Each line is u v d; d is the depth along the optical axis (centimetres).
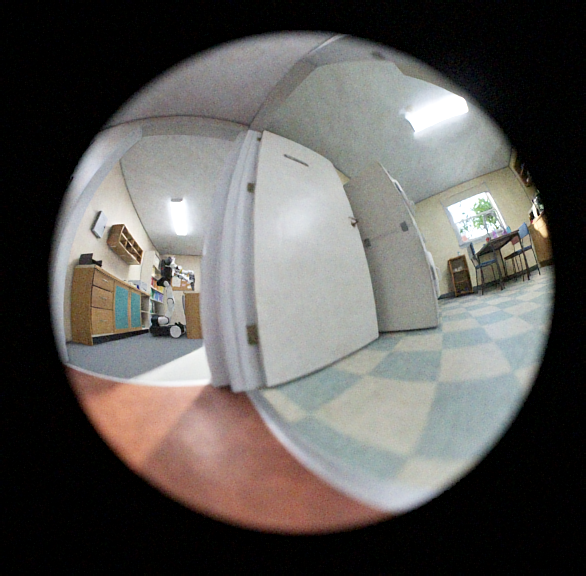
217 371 48.6
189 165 119.4
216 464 8.7
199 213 230.1
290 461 13.3
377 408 26.6
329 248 86.7
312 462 12.7
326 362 66.7
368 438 16.7
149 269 219.7
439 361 35.3
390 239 107.4
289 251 69.2
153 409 16.6
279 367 53.2
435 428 9.9
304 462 12.9
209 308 54.1
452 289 197.3
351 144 133.7
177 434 12.6
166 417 16.6
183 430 15.1
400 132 92.1
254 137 80.0
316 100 68.6
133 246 144.3
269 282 59.9
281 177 79.1
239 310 53.5
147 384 28.1
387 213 106.9
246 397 40.7
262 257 60.5
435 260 231.3
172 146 74.9
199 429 18.2
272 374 50.7
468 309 76.7
